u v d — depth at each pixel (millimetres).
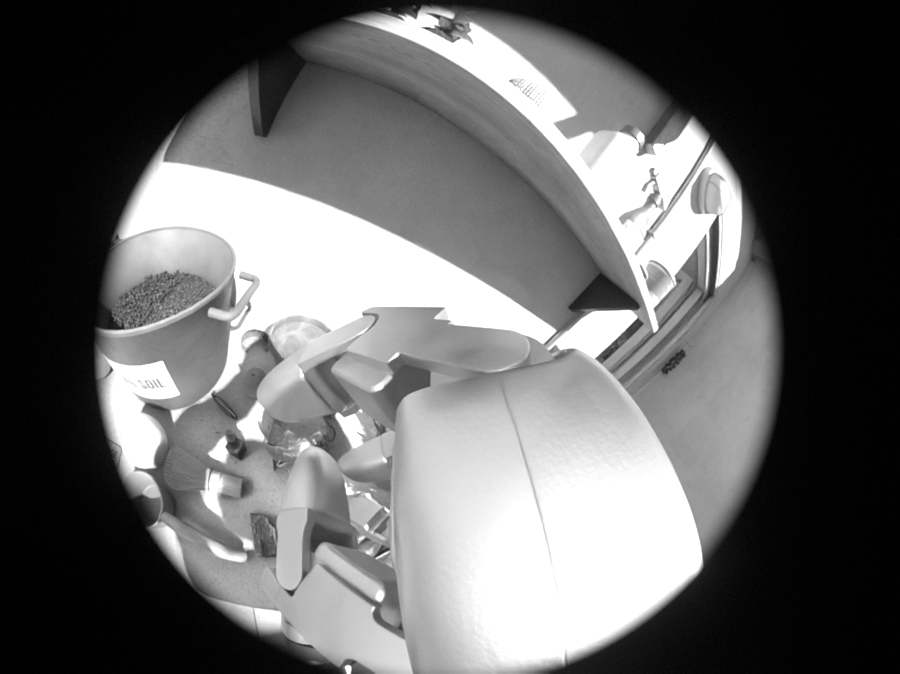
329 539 53
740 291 686
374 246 386
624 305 438
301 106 172
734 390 688
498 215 381
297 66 105
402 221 363
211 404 236
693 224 395
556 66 150
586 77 154
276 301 413
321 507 52
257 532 161
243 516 171
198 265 228
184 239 189
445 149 280
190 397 199
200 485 140
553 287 531
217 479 163
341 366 55
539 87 131
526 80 129
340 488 66
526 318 595
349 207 323
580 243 436
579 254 467
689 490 771
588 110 213
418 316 55
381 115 220
